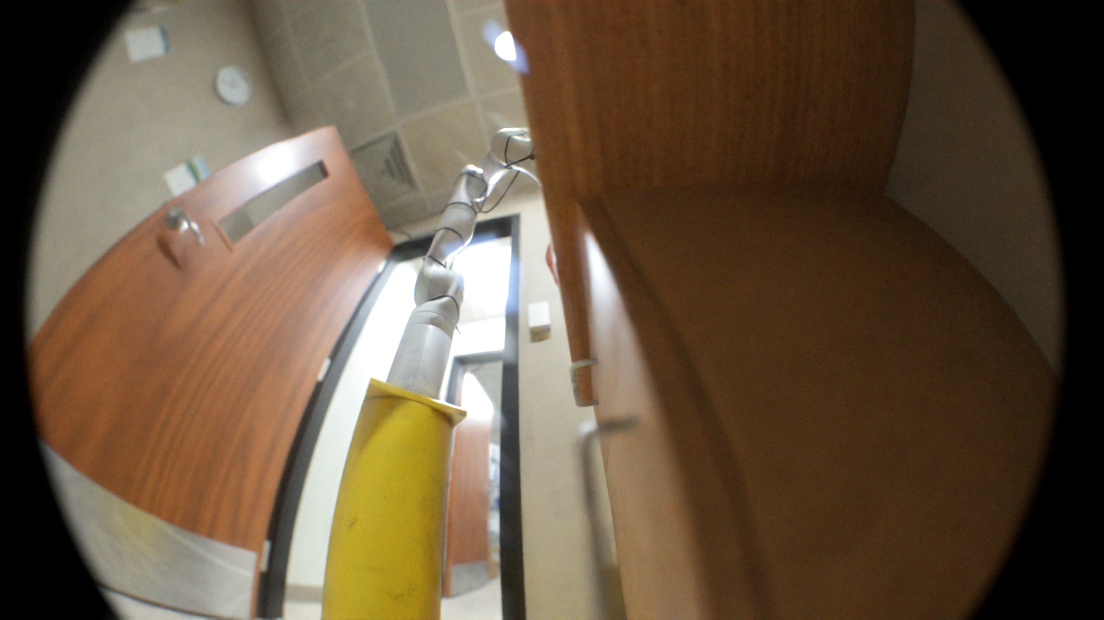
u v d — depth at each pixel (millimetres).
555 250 283
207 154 647
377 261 1477
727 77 154
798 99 153
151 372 242
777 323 105
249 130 903
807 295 112
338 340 1131
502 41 1192
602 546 89
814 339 94
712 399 89
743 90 160
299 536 690
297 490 675
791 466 63
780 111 167
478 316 2914
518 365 846
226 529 317
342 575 150
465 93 1432
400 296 2088
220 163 754
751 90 158
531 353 874
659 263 150
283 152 749
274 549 454
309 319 921
